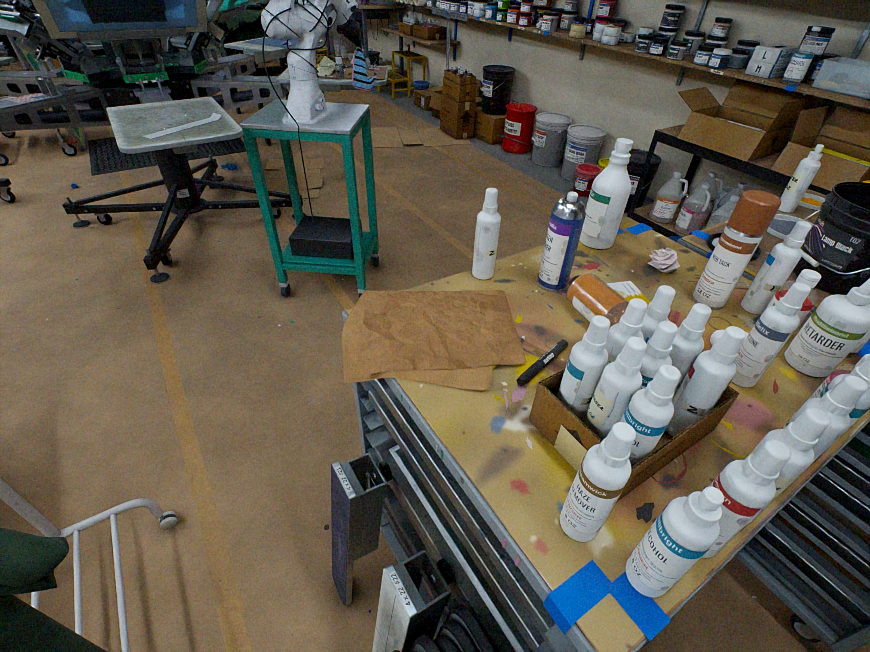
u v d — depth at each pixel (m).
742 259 0.835
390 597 0.842
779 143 2.379
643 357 0.578
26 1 2.172
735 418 0.699
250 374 1.931
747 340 0.718
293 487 1.541
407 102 5.346
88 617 1.224
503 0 3.605
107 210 2.797
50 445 1.627
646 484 0.606
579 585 0.505
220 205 2.885
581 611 0.485
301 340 2.107
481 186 3.544
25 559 0.474
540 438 0.657
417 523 0.982
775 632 1.260
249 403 1.811
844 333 0.710
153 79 2.168
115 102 2.228
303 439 1.691
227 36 3.629
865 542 1.066
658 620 0.481
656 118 3.243
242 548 1.380
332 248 2.218
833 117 2.216
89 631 1.199
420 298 0.901
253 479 1.558
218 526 1.429
